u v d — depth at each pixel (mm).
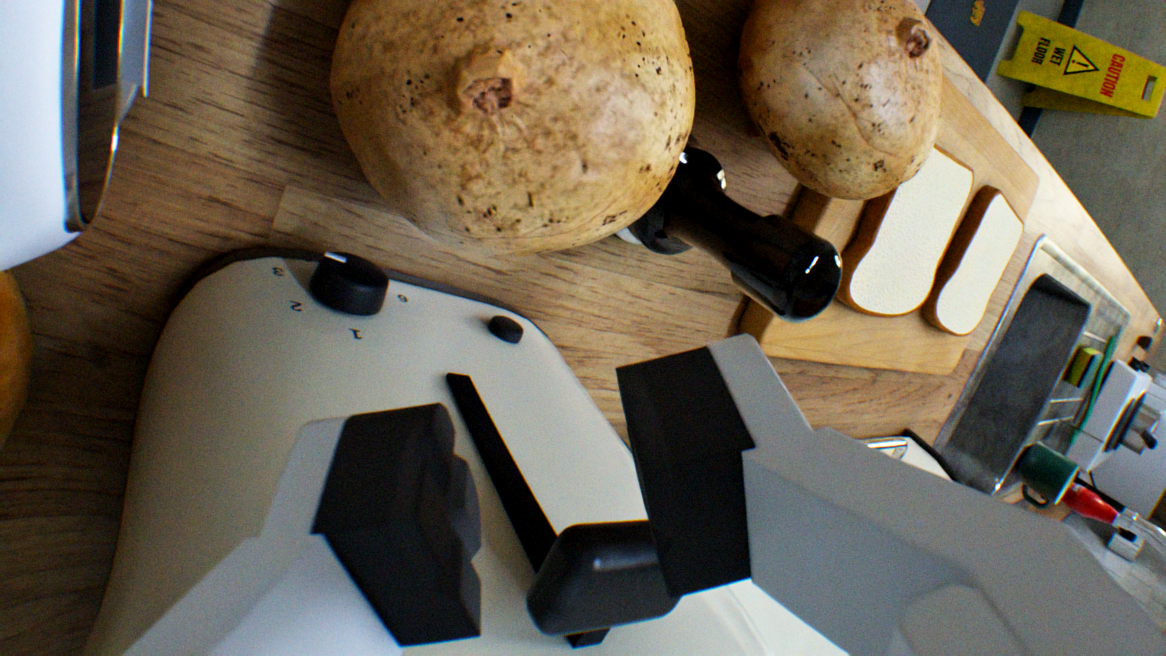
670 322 315
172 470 101
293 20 177
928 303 423
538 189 147
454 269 236
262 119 179
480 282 244
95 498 163
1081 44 2118
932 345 470
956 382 593
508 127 142
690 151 251
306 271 178
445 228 152
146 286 167
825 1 227
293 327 149
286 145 186
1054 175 586
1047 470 905
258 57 173
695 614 123
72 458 156
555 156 146
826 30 222
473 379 172
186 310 154
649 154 160
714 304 331
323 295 163
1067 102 2295
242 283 160
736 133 302
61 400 151
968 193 397
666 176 173
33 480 149
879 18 224
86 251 151
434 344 179
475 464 136
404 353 165
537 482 141
